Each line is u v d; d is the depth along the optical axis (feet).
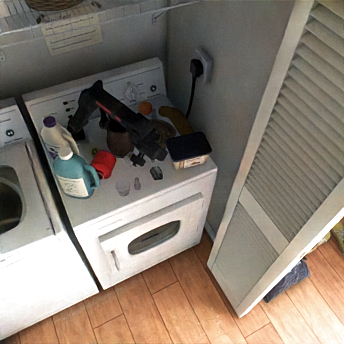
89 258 5.176
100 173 4.490
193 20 4.743
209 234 7.461
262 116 3.291
